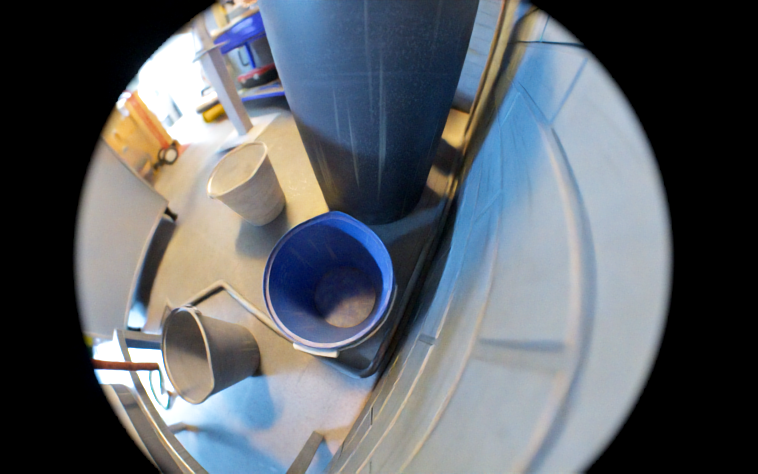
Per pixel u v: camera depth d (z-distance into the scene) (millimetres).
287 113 1025
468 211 345
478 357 117
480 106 662
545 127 101
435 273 443
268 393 448
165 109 1409
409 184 477
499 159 231
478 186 331
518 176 152
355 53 149
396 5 75
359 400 454
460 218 400
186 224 693
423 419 131
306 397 453
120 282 320
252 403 427
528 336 75
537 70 92
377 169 391
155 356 424
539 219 101
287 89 239
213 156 906
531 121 127
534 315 78
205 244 643
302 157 803
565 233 69
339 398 456
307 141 365
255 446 355
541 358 59
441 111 285
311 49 141
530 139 130
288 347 509
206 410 382
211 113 1139
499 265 147
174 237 667
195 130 1245
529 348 72
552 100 78
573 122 56
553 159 90
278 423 408
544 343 60
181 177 872
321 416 430
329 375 482
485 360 105
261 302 558
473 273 207
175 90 1120
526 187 130
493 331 113
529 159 130
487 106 450
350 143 322
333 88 209
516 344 83
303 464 243
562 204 75
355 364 496
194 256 622
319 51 145
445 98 255
